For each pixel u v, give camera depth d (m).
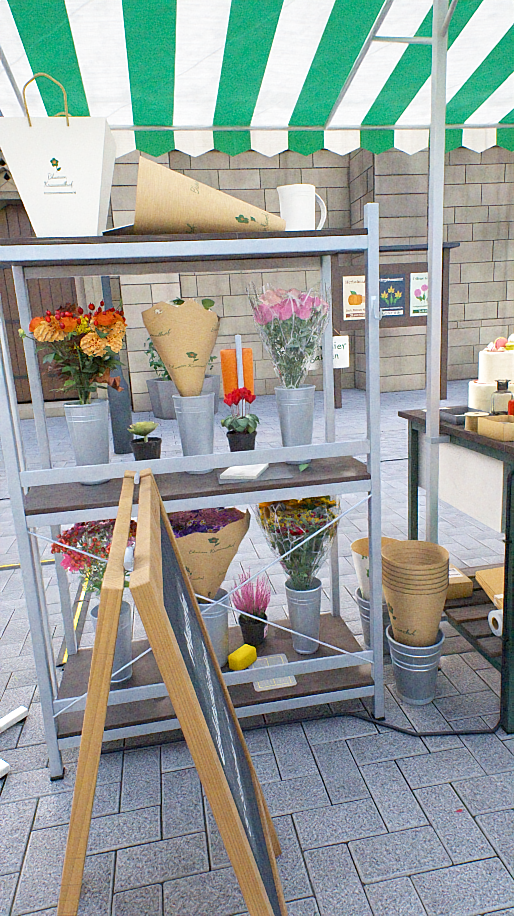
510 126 2.849
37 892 1.337
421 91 2.515
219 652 1.879
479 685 1.962
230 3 1.911
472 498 1.858
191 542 1.694
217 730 0.902
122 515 0.897
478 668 2.058
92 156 1.493
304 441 1.781
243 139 2.662
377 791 1.550
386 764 1.640
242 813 0.894
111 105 2.410
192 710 0.682
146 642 2.079
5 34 1.980
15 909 1.302
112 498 1.546
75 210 1.534
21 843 1.463
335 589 2.166
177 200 1.451
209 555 1.719
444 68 1.665
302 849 1.401
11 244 1.357
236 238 1.444
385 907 1.254
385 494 4.140
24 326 1.786
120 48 2.076
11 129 1.449
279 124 2.666
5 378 1.427
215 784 0.708
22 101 2.300
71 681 1.875
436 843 1.394
